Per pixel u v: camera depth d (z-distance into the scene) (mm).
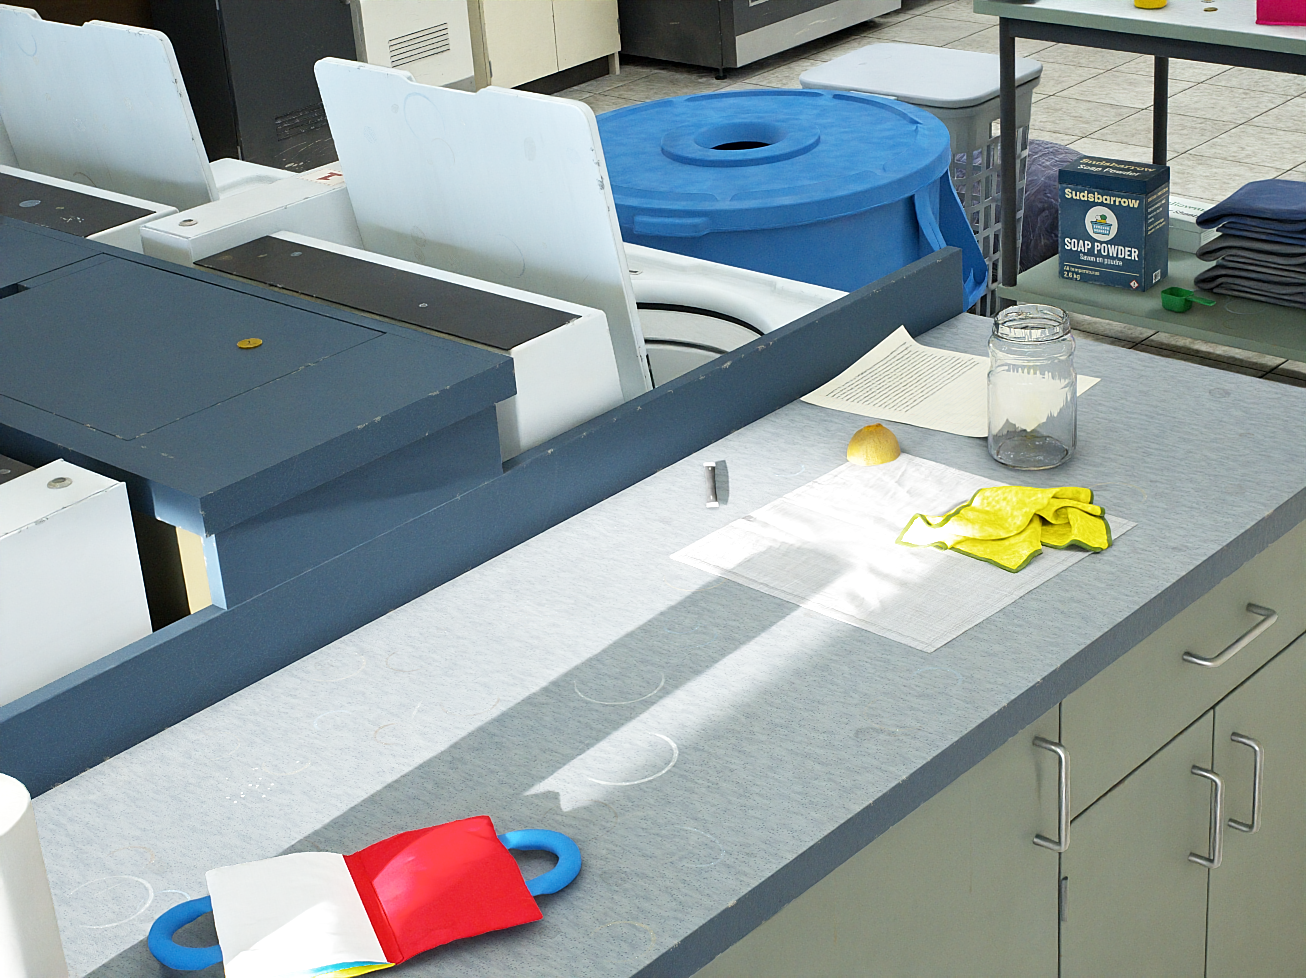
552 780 2021
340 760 2078
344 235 2946
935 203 3844
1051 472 2518
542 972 1772
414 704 2159
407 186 2814
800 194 3631
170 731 2146
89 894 1912
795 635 2227
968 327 2923
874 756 2019
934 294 2916
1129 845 2409
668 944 1793
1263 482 2457
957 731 2047
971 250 3911
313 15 6677
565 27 7469
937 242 3763
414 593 2353
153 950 1795
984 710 2076
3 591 2055
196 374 2383
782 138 3911
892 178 3672
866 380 2788
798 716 2090
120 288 2646
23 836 1596
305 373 2363
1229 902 2630
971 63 5169
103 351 2464
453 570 2388
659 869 1886
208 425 2256
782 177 3719
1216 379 2716
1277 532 2416
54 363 2442
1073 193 4875
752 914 1861
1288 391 2669
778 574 2343
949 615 2238
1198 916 2577
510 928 1827
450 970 1783
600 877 1882
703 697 2133
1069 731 2255
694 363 3175
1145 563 2309
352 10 6855
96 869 1946
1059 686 2147
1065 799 2207
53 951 1644
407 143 2769
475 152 2691
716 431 2655
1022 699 2102
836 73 5174
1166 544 2344
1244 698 2533
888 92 5010
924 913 2131
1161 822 2452
